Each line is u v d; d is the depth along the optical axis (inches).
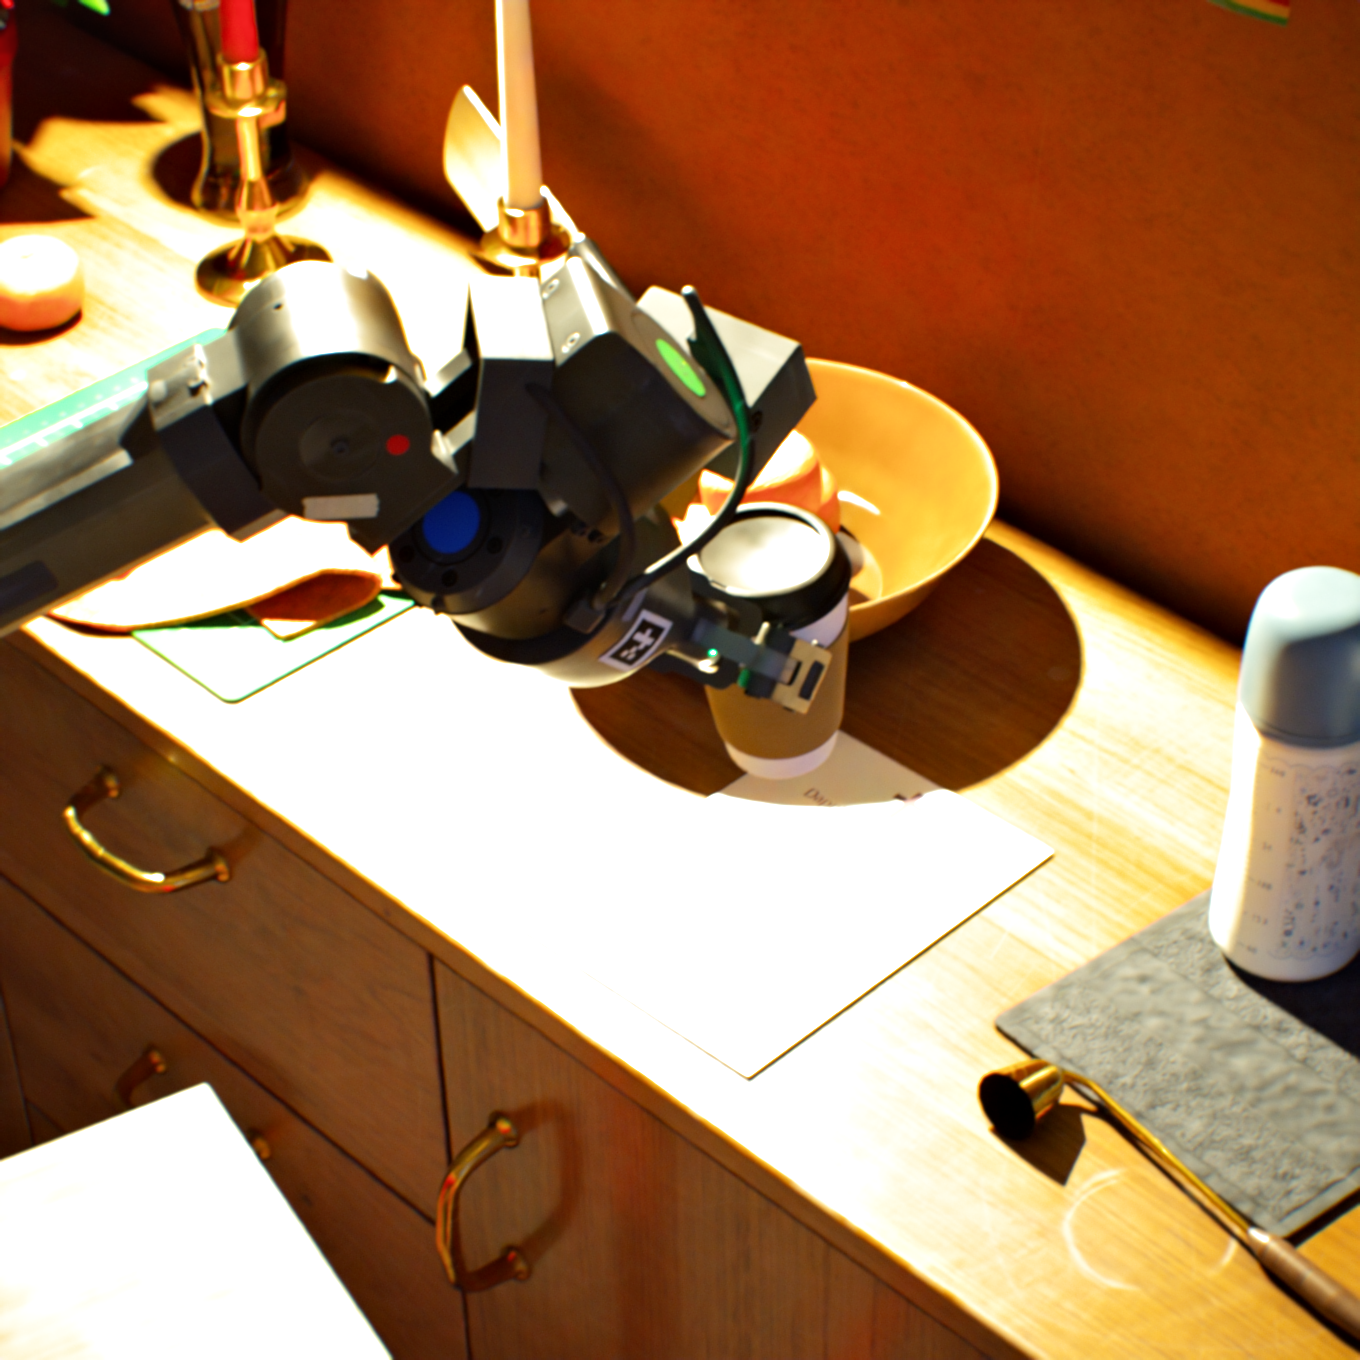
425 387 43.18
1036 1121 57.00
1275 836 58.27
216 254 81.39
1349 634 55.76
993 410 72.08
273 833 65.55
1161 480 69.16
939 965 61.17
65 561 41.74
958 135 69.00
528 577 43.27
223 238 82.58
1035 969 61.02
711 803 64.82
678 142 75.94
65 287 78.52
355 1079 68.23
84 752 70.93
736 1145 57.76
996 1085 57.92
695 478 47.11
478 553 43.17
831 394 71.47
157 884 67.79
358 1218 71.29
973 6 66.95
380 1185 69.69
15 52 82.70
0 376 77.81
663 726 66.89
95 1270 57.88
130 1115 60.91
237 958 69.84
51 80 89.60
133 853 71.39
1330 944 59.56
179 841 69.37
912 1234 55.92
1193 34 62.91
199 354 42.01
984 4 66.69
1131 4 63.74
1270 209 63.49
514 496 43.09
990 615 69.56
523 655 45.24
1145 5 63.48
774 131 73.28
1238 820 58.91
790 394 46.76
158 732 67.38
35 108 88.35
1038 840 63.87
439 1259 69.19
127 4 91.01
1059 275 68.66
